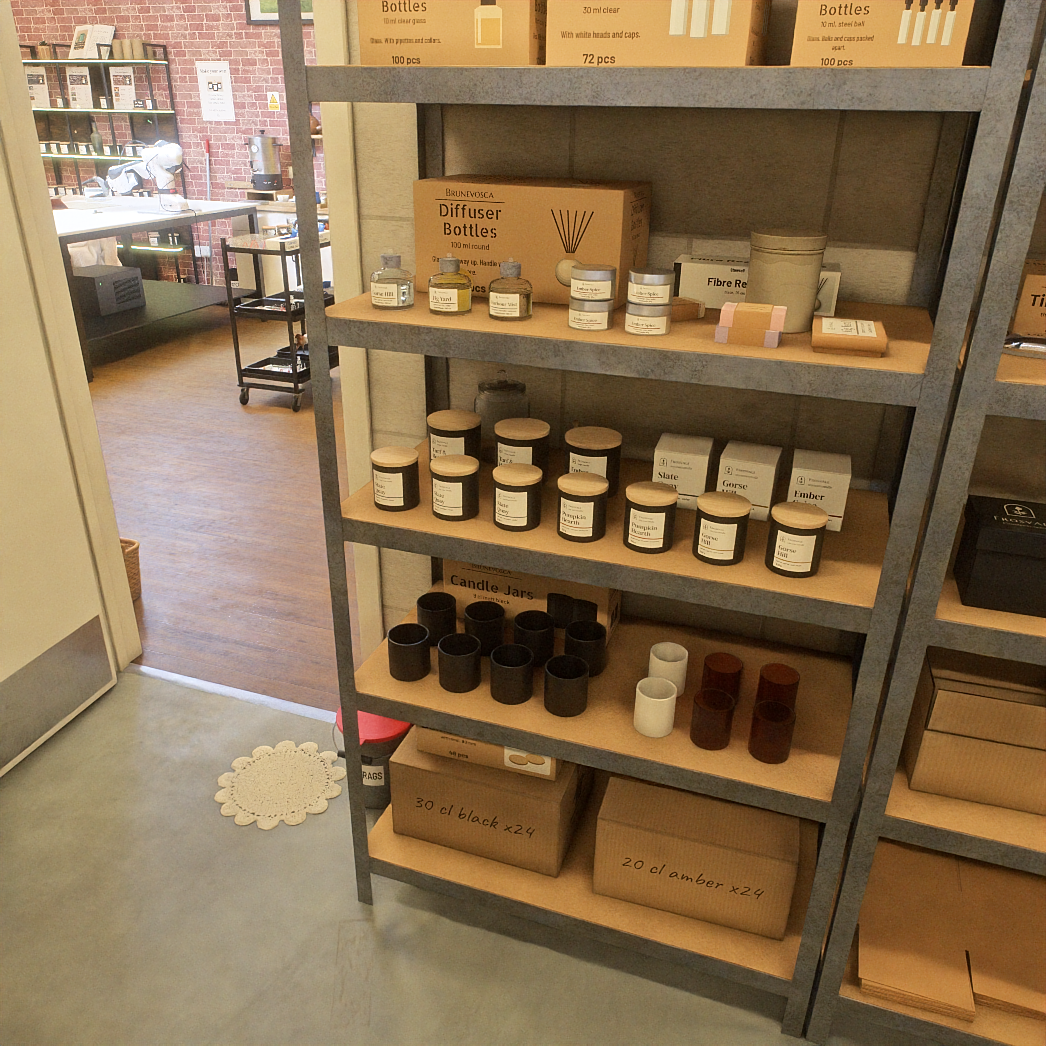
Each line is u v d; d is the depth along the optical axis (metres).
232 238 7.381
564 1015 1.665
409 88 1.165
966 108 0.974
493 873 1.793
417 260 1.505
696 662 1.748
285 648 2.771
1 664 2.166
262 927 1.832
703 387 1.663
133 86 6.916
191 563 3.272
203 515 3.654
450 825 1.822
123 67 6.889
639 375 1.220
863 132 1.411
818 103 1.018
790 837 1.626
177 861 1.988
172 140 7.171
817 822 1.935
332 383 5.408
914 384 1.107
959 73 0.963
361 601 2.136
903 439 1.582
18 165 2.053
